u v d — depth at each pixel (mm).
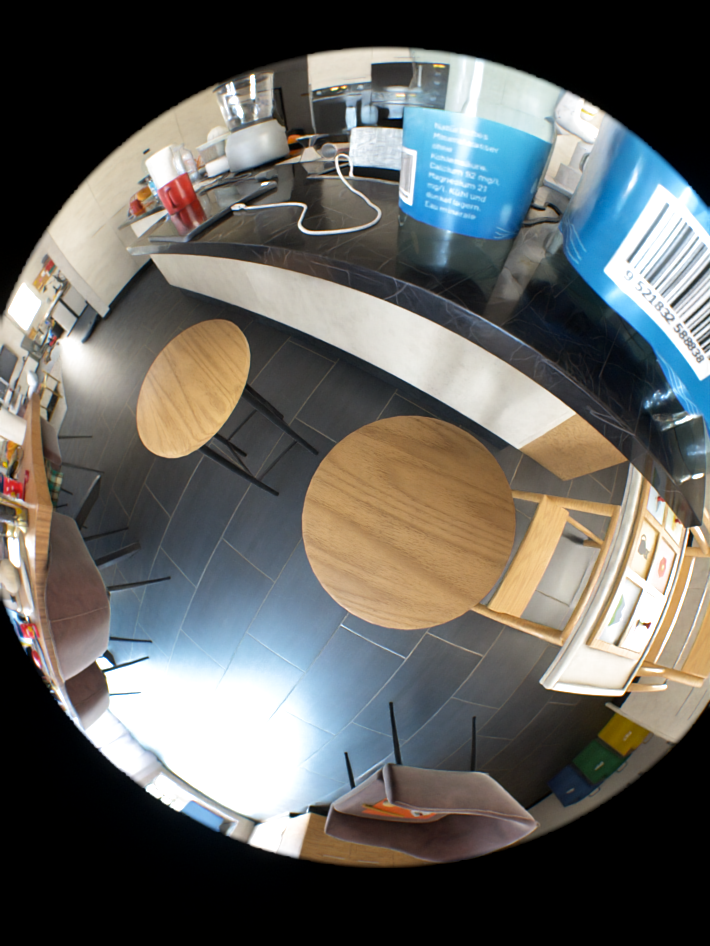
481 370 678
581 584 926
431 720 772
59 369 1273
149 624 817
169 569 911
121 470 1016
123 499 977
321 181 228
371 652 871
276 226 188
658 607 206
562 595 918
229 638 853
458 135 51
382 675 843
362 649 873
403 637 889
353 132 184
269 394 1118
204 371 435
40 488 263
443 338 652
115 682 596
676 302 54
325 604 918
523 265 176
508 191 80
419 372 867
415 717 779
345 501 383
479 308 157
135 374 1168
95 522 925
